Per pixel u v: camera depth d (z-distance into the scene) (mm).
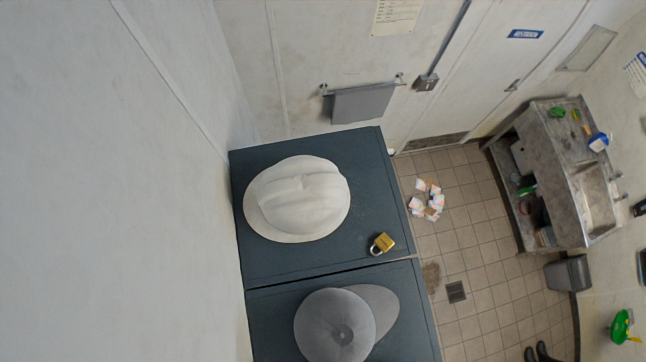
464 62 1494
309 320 567
